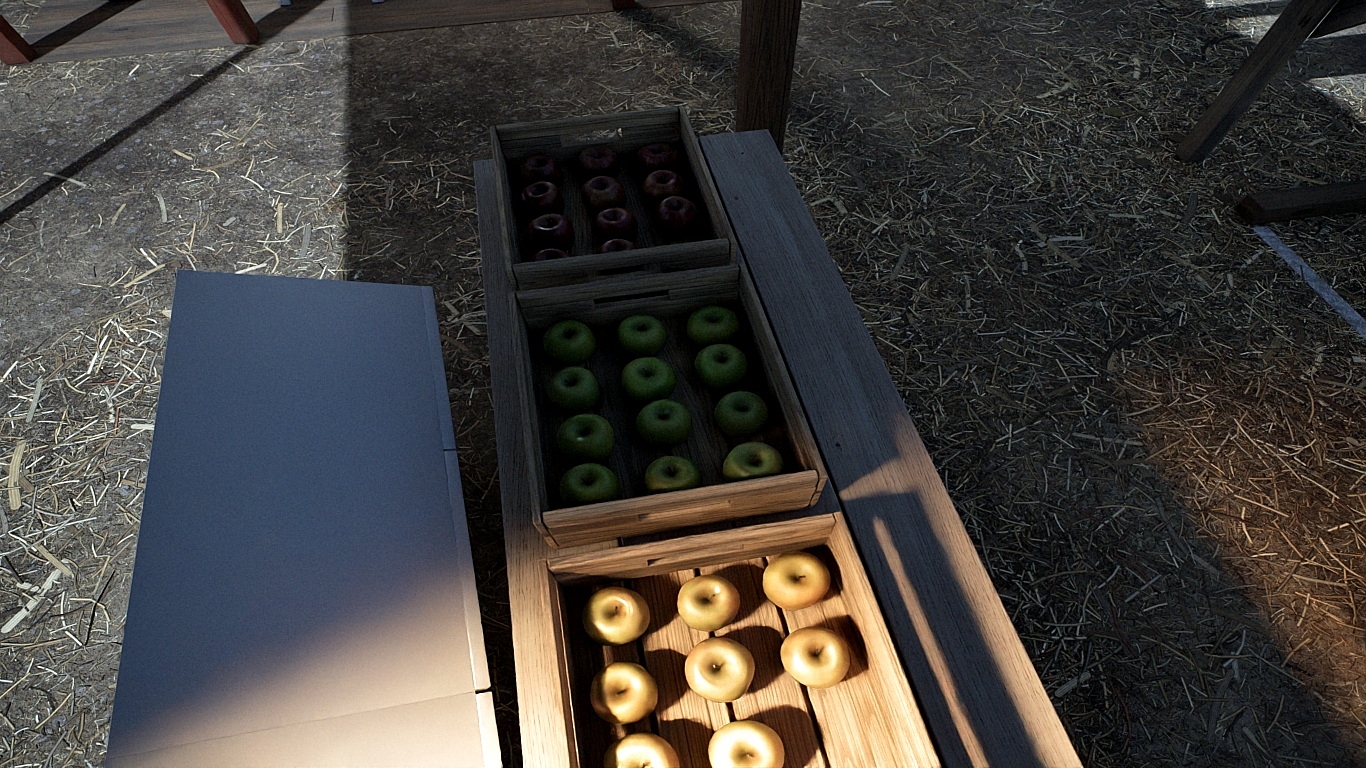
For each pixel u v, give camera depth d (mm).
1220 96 2293
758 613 896
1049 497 1729
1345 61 2855
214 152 2550
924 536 967
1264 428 1841
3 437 1848
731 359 1057
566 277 1138
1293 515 1697
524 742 821
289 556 882
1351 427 1841
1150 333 2030
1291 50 2096
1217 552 1644
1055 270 2179
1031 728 827
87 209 2372
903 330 2042
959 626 896
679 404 1010
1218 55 2887
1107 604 1574
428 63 2887
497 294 1235
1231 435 1829
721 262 1172
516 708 1456
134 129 2634
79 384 1947
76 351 2015
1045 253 2223
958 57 2890
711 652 806
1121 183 2419
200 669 773
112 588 1609
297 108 2707
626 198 1326
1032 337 2024
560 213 1320
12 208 2378
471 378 1951
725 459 976
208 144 2578
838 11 3114
